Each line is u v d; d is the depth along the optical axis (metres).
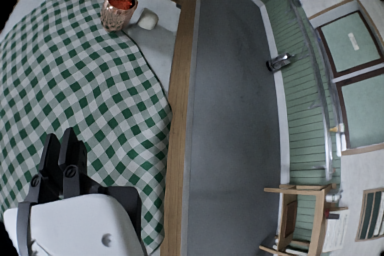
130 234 0.054
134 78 0.407
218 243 1.317
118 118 0.369
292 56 2.168
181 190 1.213
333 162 1.480
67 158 0.083
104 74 0.360
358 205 1.056
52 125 0.268
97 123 0.336
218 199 1.401
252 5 2.640
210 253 1.248
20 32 0.189
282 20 2.347
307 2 1.869
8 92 0.183
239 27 2.117
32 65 0.236
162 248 1.025
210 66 1.613
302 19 1.987
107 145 0.343
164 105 0.443
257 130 1.894
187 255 1.123
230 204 1.473
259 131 1.916
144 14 0.387
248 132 1.786
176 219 1.142
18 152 0.198
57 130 0.275
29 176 0.210
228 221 1.426
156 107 0.429
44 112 0.258
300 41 2.039
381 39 0.819
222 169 1.483
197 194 1.288
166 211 1.111
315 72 1.512
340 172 1.374
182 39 1.463
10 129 0.186
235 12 2.162
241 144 1.686
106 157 0.337
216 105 1.567
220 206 1.401
